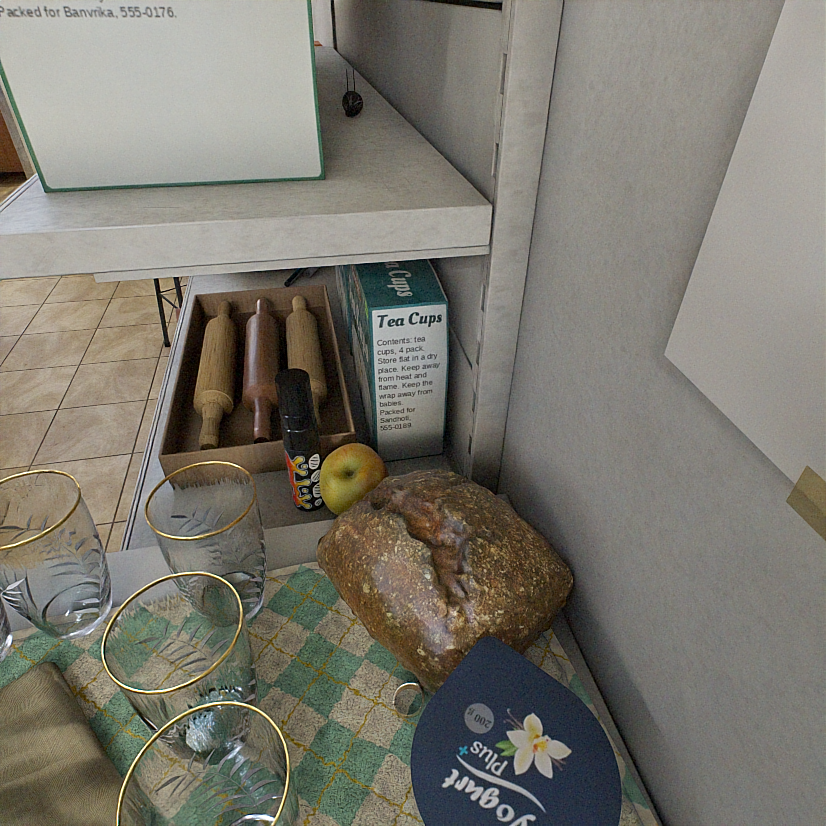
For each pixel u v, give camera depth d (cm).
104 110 37.9
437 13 50.2
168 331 250.3
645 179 27.3
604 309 32.5
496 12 37.4
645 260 28.1
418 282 55.1
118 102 37.8
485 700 31.4
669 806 31.9
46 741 34.5
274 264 38.8
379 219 38.2
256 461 59.6
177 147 40.1
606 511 35.1
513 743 29.7
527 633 36.9
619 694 36.3
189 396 71.2
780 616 22.2
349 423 63.4
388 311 51.4
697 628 27.5
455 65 47.0
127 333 248.5
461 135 47.6
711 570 26.0
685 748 29.7
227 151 41.0
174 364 77.8
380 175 44.8
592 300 33.7
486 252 41.6
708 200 23.4
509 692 31.8
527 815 27.1
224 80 38.3
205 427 61.2
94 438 191.6
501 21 34.6
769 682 23.2
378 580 36.9
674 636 29.5
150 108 38.4
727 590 25.0
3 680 38.1
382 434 59.8
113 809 31.6
